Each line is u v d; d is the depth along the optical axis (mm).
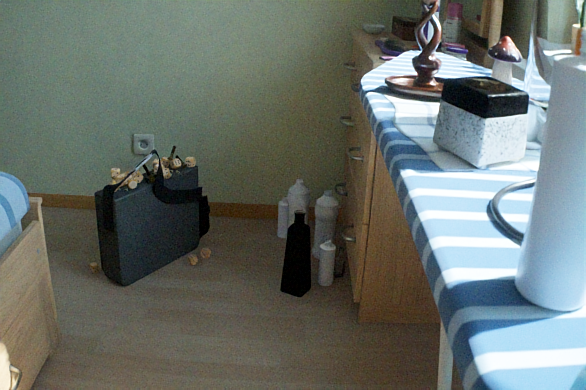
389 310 1831
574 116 283
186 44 2270
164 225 2063
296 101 2350
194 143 2425
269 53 2279
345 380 1583
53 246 2197
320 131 2395
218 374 1584
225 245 2291
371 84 875
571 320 313
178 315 1837
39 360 1484
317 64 2292
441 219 439
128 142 2428
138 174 1950
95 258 2136
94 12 2220
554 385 260
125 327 1755
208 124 2393
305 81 2319
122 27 2244
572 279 310
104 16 2226
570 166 292
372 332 1799
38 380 1477
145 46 2274
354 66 2125
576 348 287
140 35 2257
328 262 2005
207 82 2328
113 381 1516
